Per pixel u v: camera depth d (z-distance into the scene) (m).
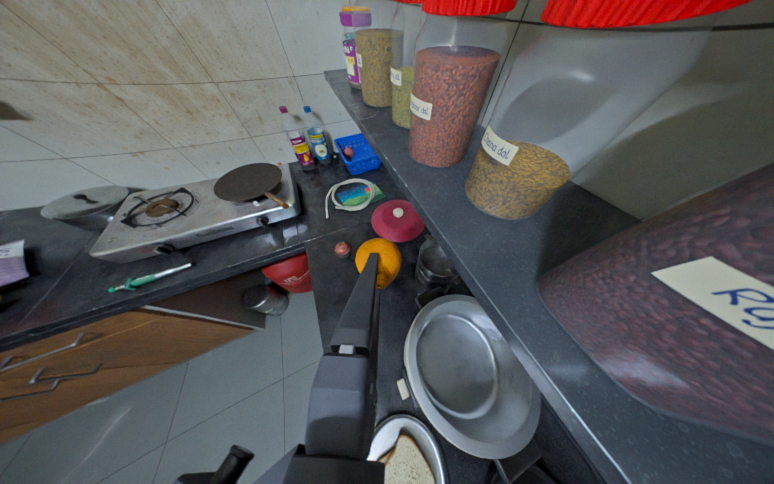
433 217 0.226
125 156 0.793
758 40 0.158
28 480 0.991
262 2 0.643
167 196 0.692
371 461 0.108
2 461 1.032
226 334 1.083
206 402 1.084
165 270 0.630
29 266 0.671
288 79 0.792
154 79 0.678
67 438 1.049
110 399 1.117
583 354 0.143
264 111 0.838
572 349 0.145
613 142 0.223
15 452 1.043
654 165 0.204
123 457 0.996
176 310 0.786
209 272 0.647
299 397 1.083
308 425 0.106
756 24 0.158
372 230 0.753
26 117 0.671
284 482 0.105
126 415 1.076
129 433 1.038
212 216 0.679
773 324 0.078
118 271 0.654
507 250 0.198
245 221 0.689
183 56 0.663
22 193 0.793
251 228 0.723
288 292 1.445
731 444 0.123
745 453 0.121
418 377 0.337
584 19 0.112
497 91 0.324
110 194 0.775
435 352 0.452
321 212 0.814
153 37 0.625
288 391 1.099
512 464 0.302
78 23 0.585
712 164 0.181
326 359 0.117
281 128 0.910
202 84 0.718
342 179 0.952
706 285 0.086
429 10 0.179
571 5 0.114
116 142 0.757
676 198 0.200
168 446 1.002
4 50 0.592
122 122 0.726
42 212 0.720
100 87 0.662
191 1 0.603
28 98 0.648
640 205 0.220
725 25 0.165
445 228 0.216
